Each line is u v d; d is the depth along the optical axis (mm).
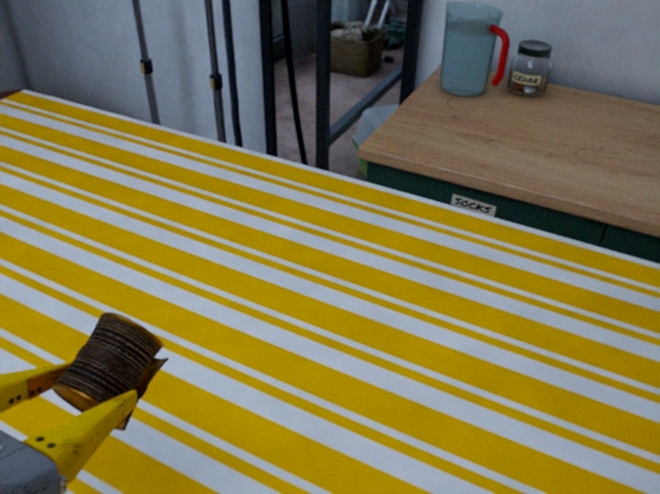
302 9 1447
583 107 1176
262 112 1698
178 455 524
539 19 1227
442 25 1328
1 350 618
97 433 360
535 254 757
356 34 1419
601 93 1250
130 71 1847
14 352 616
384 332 646
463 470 516
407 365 610
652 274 728
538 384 591
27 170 909
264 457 524
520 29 1255
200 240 772
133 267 728
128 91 1900
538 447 534
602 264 743
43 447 327
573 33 1211
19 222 800
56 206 831
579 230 939
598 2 1158
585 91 1240
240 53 1621
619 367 609
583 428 550
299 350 625
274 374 599
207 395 577
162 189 868
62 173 902
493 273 727
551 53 1253
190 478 507
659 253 897
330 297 690
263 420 555
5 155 945
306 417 558
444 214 825
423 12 1331
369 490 500
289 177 898
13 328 643
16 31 1989
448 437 542
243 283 707
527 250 763
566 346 632
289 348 627
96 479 504
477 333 646
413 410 566
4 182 881
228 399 573
